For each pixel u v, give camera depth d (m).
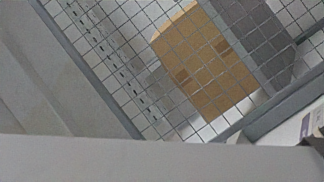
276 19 3.518
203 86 2.433
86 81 4.019
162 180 0.070
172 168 0.074
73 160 0.076
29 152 0.078
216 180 0.071
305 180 0.071
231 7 2.759
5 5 4.014
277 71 2.746
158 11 3.868
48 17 2.465
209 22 2.558
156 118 3.646
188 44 2.408
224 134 2.438
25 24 4.016
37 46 4.029
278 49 3.054
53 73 4.044
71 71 4.023
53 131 3.984
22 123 4.008
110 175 0.071
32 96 3.965
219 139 2.445
